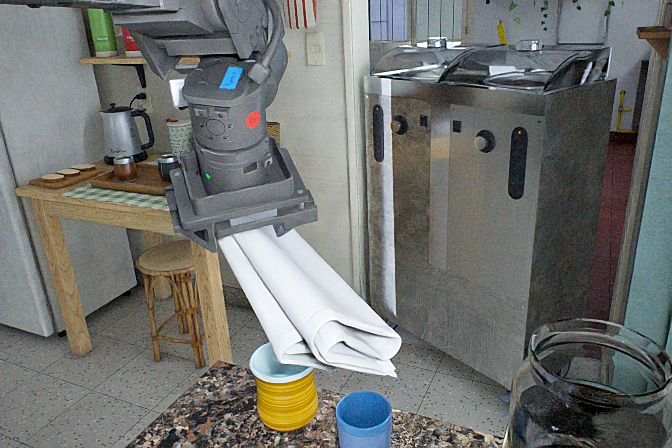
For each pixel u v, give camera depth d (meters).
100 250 2.604
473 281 1.861
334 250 2.331
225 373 0.772
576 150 1.642
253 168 0.435
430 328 2.104
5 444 1.892
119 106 2.349
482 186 1.721
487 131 1.642
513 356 1.812
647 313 1.512
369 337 0.473
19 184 2.199
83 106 2.424
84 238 2.512
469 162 1.736
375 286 2.310
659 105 1.360
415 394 2.028
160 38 0.387
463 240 1.846
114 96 2.558
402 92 1.882
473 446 0.625
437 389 2.048
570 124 1.581
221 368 0.783
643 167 1.701
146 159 2.398
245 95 0.385
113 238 2.667
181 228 0.470
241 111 0.392
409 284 2.131
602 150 1.745
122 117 2.285
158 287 2.767
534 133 1.528
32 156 2.233
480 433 0.643
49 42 2.241
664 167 1.368
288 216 0.469
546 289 1.758
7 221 2.210
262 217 0.463
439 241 1.937
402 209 2.045
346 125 2.100
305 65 2.085
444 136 1.788
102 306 2.753
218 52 0.377
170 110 2.444
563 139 1.579
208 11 0.336
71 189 2.037
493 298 1.812
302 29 2.038
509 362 1.833
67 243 2.433
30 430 1.950
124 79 2.495
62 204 2.053
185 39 0.375
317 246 2.362
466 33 5.415
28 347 2.442
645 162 1.656
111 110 2.276
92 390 2.141
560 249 1.745
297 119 2.183
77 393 2.128
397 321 2.256
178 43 0.377
